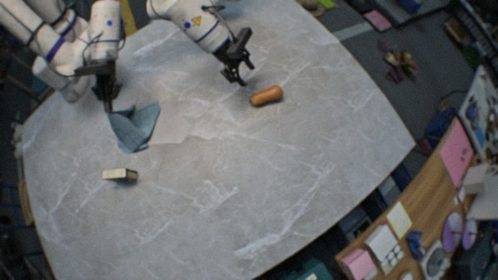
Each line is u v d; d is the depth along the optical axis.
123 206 0.648
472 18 1.435
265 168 0.702
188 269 0.596
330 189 0.684
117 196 0.657
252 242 0.631
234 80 0.610
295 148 0.724
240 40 0.518
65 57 0.427
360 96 0.792
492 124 0.825
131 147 0.678
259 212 0.660
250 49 0.842
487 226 0.610
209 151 0.715
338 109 0.771
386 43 1.826
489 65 1.956
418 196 0.695
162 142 0.720
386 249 0.590
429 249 0.609
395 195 1.360
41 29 0.322
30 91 1.479
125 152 0.698
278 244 0.630
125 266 0.582
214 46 0.531
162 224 0.638
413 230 0.652
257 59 0.827
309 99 0.779
